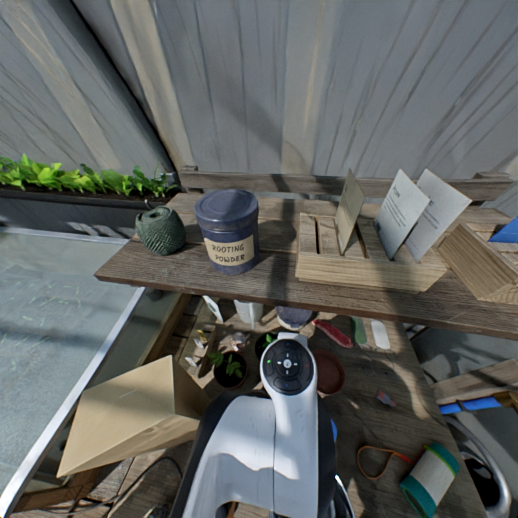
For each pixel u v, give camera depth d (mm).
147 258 328
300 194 831
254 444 228
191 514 173
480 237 261
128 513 405
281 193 843
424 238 226
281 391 228
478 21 306
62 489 373
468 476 430
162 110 495
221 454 224
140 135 571
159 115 711
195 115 491
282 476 211
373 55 346
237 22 529
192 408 402
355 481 421
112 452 253
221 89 627
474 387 566
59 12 345
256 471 217
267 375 243
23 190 685
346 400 515
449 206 198
